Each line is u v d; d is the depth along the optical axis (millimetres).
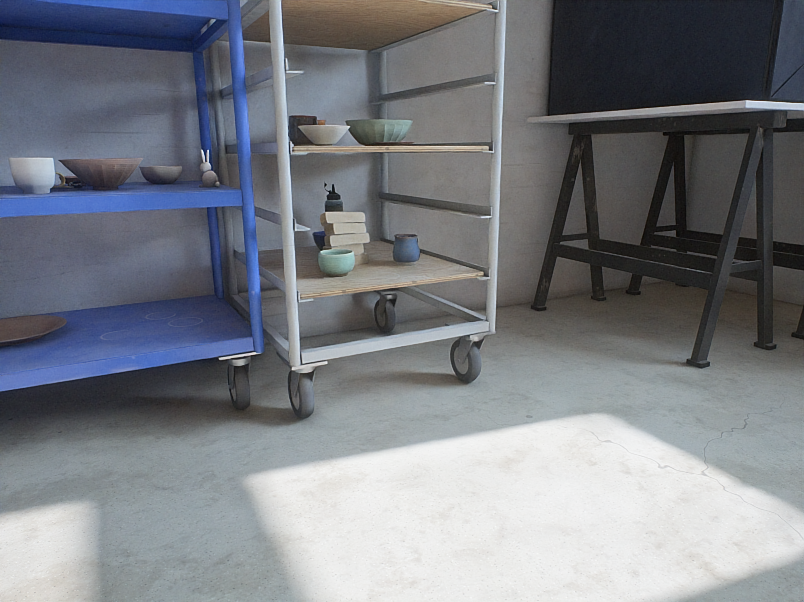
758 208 1734
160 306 1664
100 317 1557
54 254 1621
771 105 1529
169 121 1682
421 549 946
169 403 1501
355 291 1343
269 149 1325
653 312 2308
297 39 1681
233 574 893
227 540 971
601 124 2129
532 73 2228
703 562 913
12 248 1572
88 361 1234
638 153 2583
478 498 1084
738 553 932
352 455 1240
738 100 1608
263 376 1677
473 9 1335
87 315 1577
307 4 1280
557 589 859
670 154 2493
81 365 1228
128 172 1302
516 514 1036
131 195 1201
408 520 1021
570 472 1169
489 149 1431
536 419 1400
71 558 931
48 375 1203
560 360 1790
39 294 1625
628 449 1257
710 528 994
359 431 1345
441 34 2018
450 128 2115
